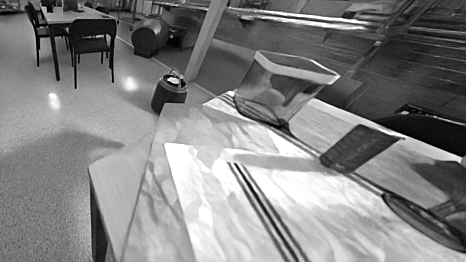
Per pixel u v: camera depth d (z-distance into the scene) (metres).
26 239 0.623
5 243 0.611
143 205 0.217
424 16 2.744
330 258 0.178
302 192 0.238
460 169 0.274
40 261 0.575
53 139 1.037
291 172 0.265
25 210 0.703
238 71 2.125
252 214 0.214
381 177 0.265
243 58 2.586
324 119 0.394
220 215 0.211
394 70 1.019
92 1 6.448
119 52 2.550
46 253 0.593
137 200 0.224
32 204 0.724
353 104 1.225
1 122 1.143
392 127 0.386
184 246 0.184
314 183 0.252
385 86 1.085
